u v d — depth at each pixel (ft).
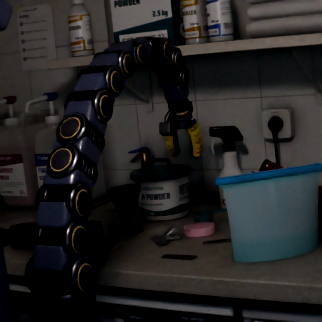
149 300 4.643
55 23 7.062
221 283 4.217
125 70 3.809
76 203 3.319
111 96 3.698
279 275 4.144
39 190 3.405
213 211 5.532
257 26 5.202
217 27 5.406
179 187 5.786
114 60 3.744
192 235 5.207
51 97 6.516
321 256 4.403
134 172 5.959
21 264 5.032
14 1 7.280
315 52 5.763
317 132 5.905
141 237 5.355
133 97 6.763
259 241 4.443
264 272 4.232
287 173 4.499
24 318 3.631
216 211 5.538
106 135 7.007
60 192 3.340
